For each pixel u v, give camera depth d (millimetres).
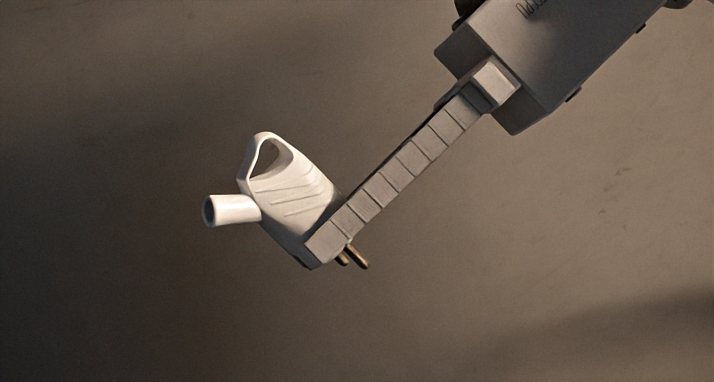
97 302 1603
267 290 1527
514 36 939
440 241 1455
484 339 1441
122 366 1594
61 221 1617
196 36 1549
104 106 1593
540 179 1415
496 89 927
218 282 1548
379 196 932
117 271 1593
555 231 1411
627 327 1388
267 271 1526
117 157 1589
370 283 1484
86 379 1611
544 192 1414
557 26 942
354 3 1481
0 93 1642
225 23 1536
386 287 1477
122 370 1594
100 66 1593
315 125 1501
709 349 1360
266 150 1522
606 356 1396
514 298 1428
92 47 1596
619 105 1385
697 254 1362
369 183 931
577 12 944
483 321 1441
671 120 1367
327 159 1497
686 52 1360
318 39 1497
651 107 1374
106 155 1594
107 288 1598
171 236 1567
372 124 1478
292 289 1516
